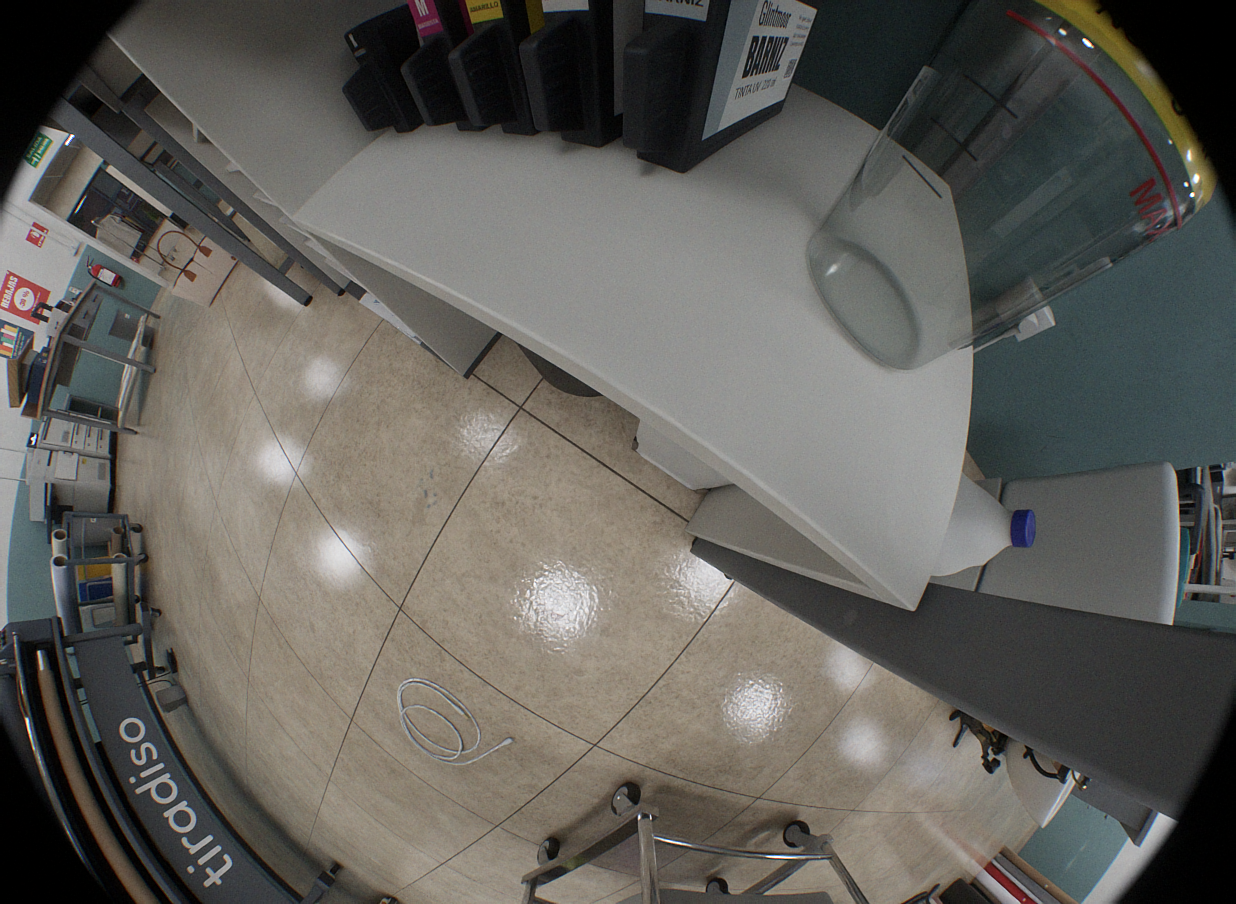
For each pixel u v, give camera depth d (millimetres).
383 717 429
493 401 518
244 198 176
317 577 472
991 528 181
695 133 78
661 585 478
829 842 257
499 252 94
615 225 95
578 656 462
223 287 644
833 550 86
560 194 98
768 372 87
